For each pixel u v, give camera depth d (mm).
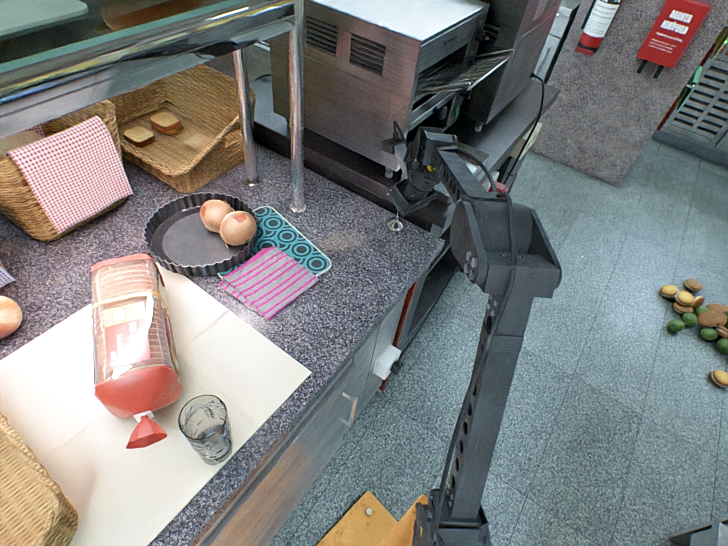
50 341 798
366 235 1079
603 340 2041
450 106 1225
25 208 862
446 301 2095
